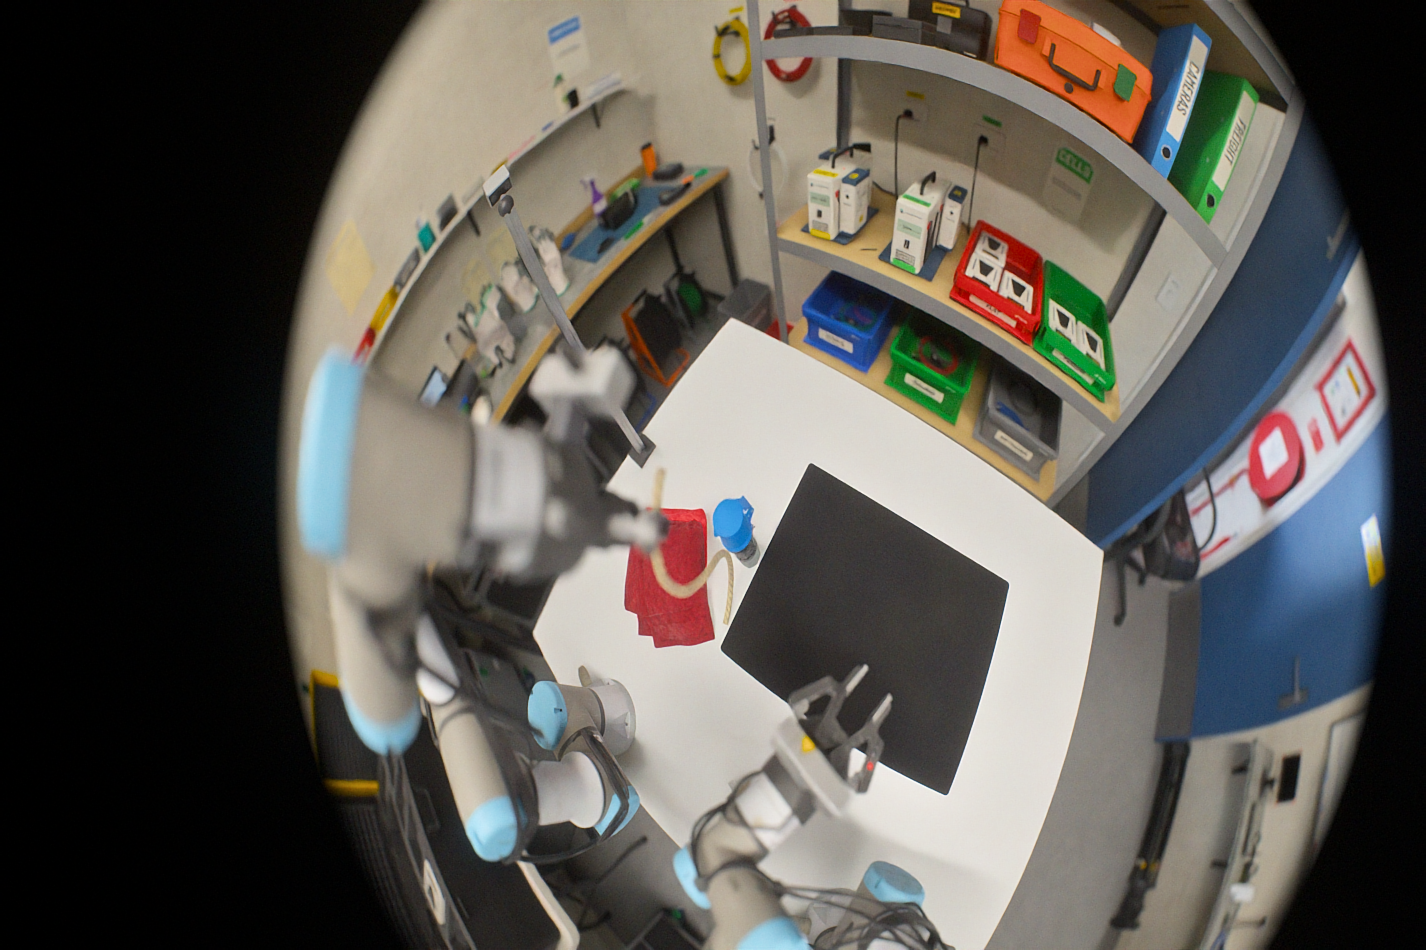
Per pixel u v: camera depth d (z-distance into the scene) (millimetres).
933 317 1286
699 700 514
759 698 522
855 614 578
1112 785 965
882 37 393
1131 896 590
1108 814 904
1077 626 556
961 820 432
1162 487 706
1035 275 784
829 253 847
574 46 532
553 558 135
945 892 376
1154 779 906
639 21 670
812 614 578
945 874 391
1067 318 695
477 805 89
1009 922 773
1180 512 991
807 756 257
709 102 1017
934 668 540
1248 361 318
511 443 109
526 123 574
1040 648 545
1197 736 684
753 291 1822
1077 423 1223
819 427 731
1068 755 1076
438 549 62
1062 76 291
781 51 455
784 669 540
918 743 490
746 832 242
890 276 804
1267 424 647
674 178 1262
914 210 666
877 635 564
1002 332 737
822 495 666
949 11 370
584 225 1178
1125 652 1232
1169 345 693
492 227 683
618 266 1036
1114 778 977
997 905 349
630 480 679
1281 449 514
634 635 550
